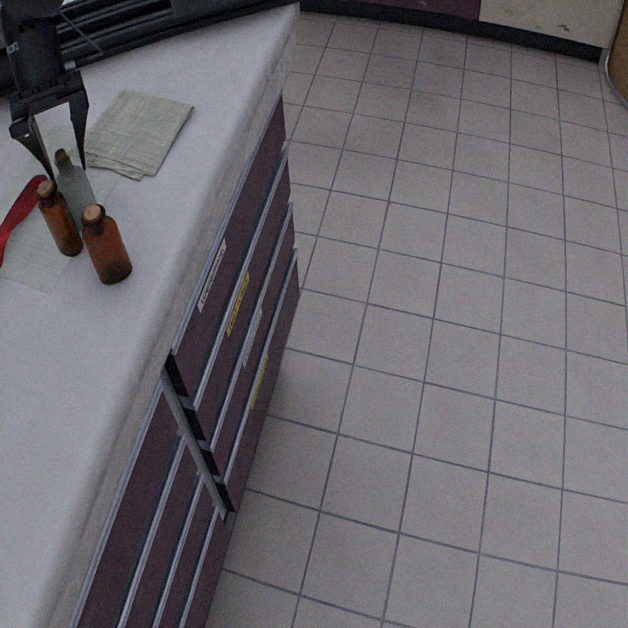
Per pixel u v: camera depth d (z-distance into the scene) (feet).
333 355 5.339
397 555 4.357
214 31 2.931
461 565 4.268
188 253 2.235
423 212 6.176
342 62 7.719
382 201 6.298
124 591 2.328
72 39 2.971
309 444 4.902
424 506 4.544
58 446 1.754
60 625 1.682
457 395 5.033
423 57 7.690
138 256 2.142
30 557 1.567
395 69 7.568
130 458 2.136
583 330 5.270
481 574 4.215
